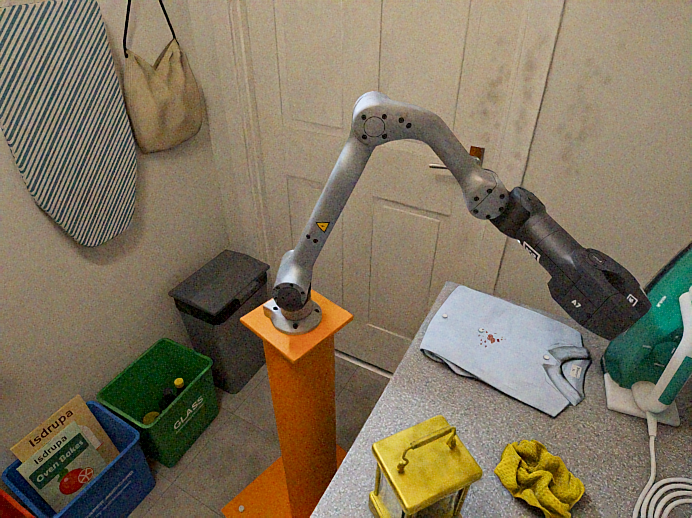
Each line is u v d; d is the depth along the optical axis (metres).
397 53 1.177
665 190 0.976
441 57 1.127
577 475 0.615
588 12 0.875
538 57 0.954
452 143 0.659
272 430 1.675
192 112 1.421
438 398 0.728
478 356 0.784
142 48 1.255
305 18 1.251
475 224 1.330
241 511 1.408
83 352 1.374
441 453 0.488
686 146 0.911
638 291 0.609
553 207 1.127
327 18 1.220
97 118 1.138
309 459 1.103
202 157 1.602
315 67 1.319
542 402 0.708
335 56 1.269
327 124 1.405
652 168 0.966
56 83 1.016
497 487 0.604
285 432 1.054
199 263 1.753
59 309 1.258
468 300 0.902
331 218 0.744
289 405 0.972
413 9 1.098
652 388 0.689
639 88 0.900
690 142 0.903
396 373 0.771
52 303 1.233
